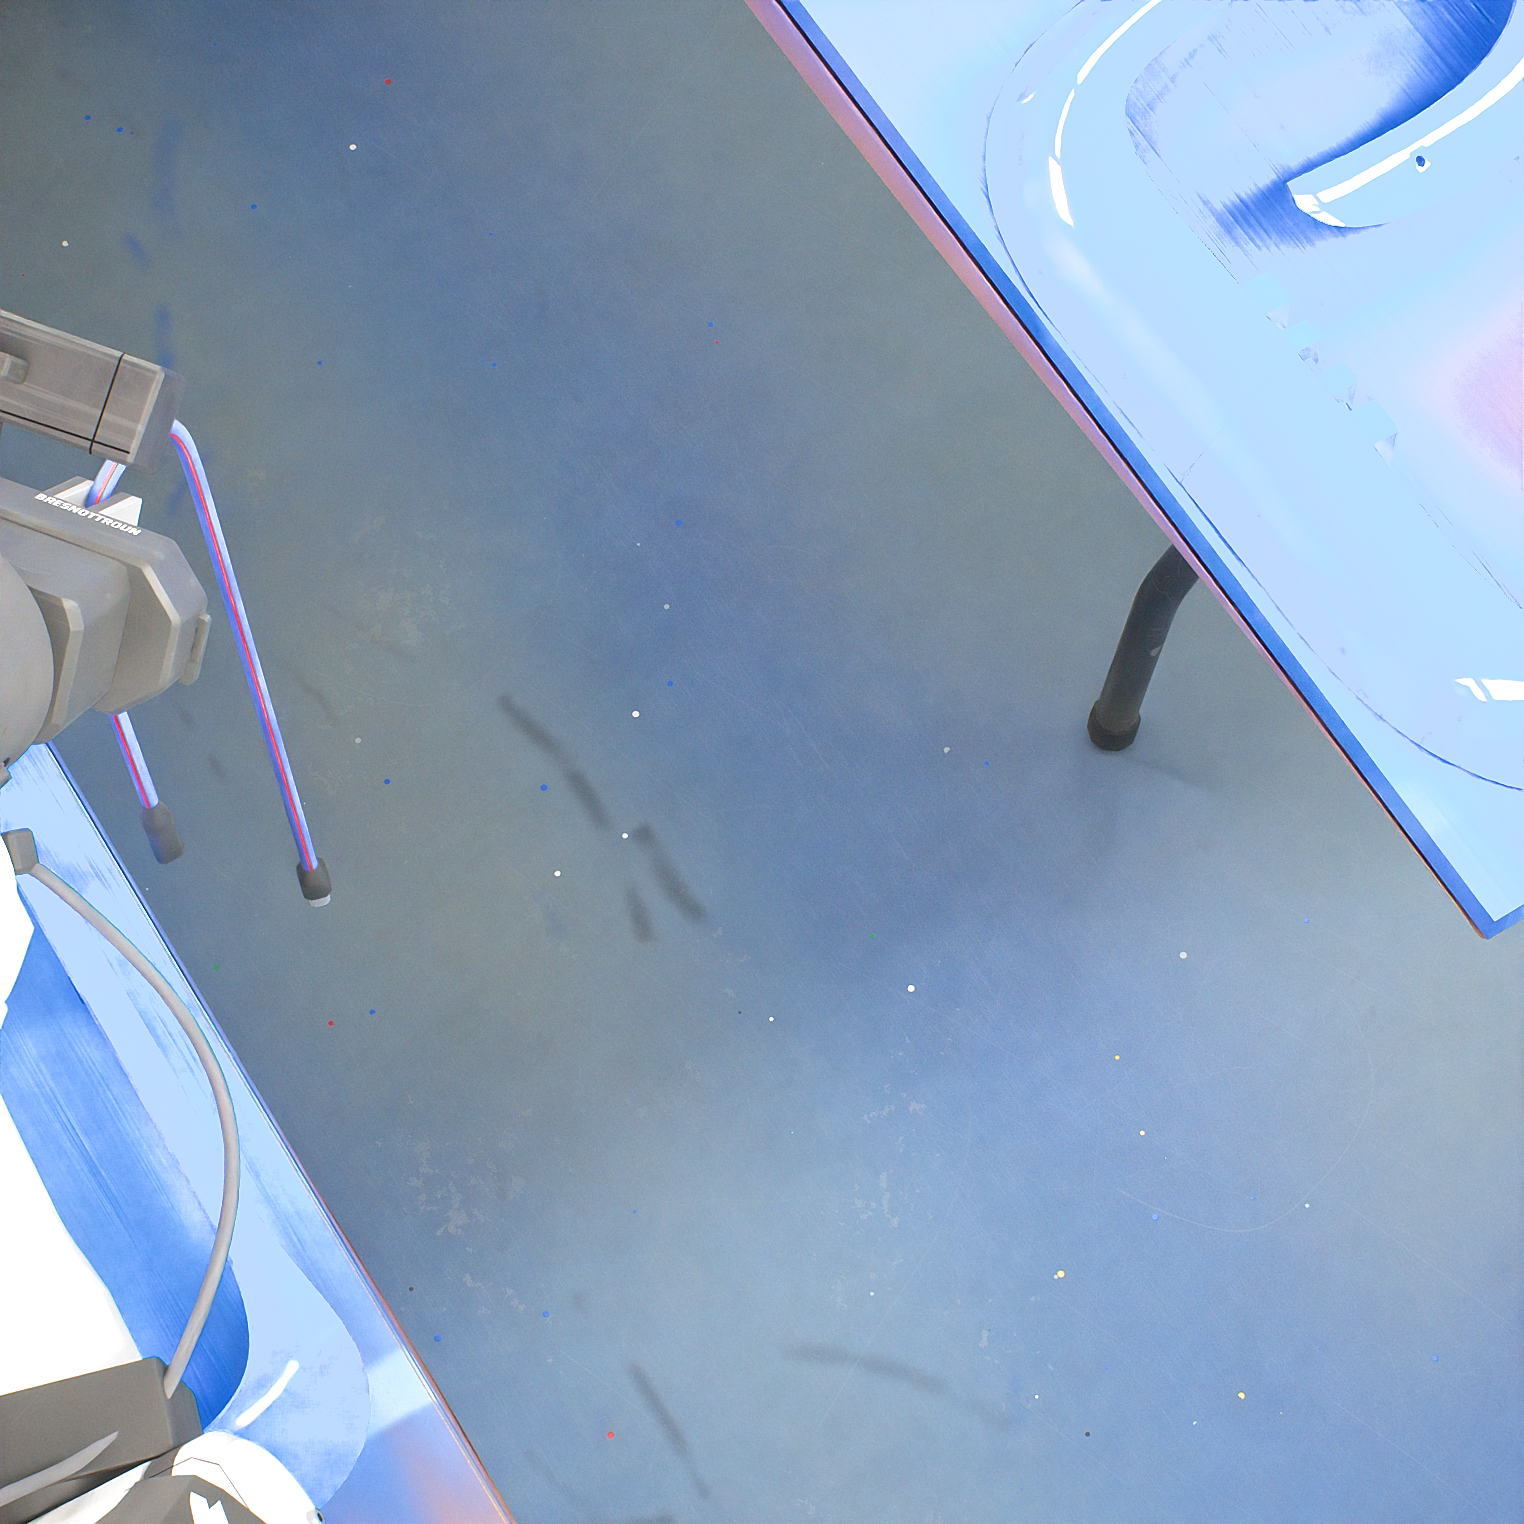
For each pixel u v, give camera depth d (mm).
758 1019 2319
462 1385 2226
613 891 2355
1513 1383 2220
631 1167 2281
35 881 1498
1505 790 1543
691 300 2531
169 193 2570
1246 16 1702
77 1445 1012
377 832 2373
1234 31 1697
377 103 2599
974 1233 2262
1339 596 1555
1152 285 1600
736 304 2530
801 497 2469
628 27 2623
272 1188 1477
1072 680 2412
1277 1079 2300
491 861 2364
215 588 2445
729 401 2499
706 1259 2256
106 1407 1017
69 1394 1019
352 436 2491
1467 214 1657
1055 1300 2244
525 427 2492
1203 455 1589
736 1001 2324
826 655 2421
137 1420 1015
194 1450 996
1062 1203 2269
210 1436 1007
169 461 2484
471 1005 2325
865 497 2468
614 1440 2211
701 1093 2300
